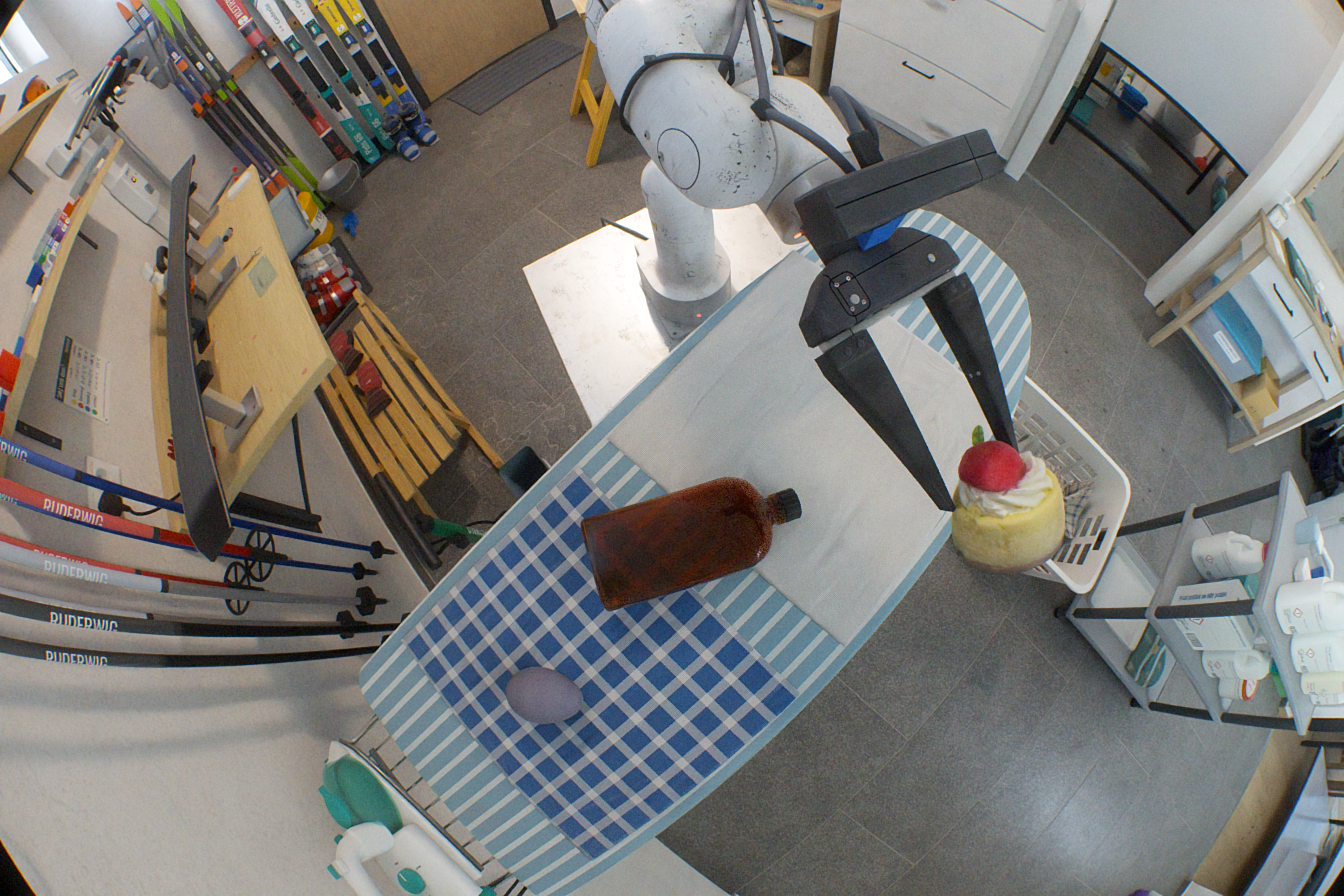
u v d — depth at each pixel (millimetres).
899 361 524
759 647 450
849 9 1327
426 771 430
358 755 431
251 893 202
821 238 199
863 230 183
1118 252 1478
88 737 141
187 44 743
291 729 489
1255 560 506
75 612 174
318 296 1585
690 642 456
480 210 1786
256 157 1458
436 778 427
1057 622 1124
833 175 235
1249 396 956
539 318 1582
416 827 383
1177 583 711
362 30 1396
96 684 200
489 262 1687
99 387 438
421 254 1752
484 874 546
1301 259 543
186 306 517
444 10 1713
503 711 447
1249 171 752
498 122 1989
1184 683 942
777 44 386
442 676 461
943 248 259
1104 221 1535
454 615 481
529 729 439
